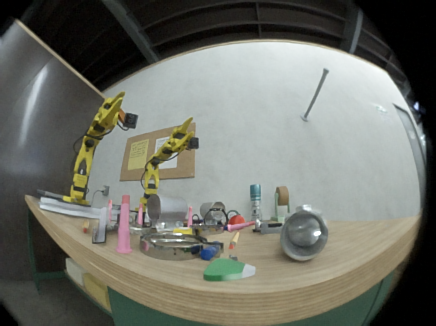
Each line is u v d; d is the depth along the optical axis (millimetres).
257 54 1139
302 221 155
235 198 824
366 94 533
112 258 118
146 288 90
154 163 610
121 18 1463
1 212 308
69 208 353
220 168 912
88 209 400
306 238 141
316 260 86
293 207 683
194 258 152
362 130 551
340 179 591
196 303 75
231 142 940
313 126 754
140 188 1080
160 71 1574
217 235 327
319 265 73
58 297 431
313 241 129
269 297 61
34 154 727
